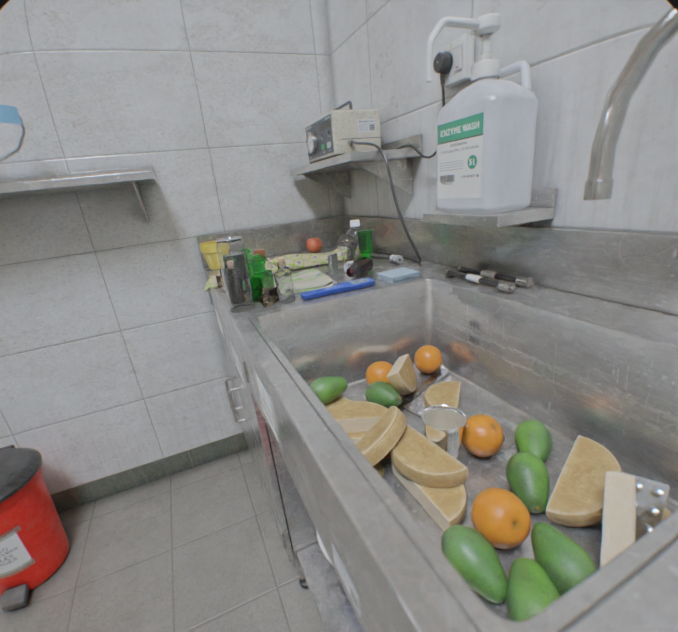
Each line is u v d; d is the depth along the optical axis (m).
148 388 1.434
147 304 1.344
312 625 0.972
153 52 1.132
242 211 1.386
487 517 0.439
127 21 1.083
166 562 1.188
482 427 0.586
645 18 0.497
